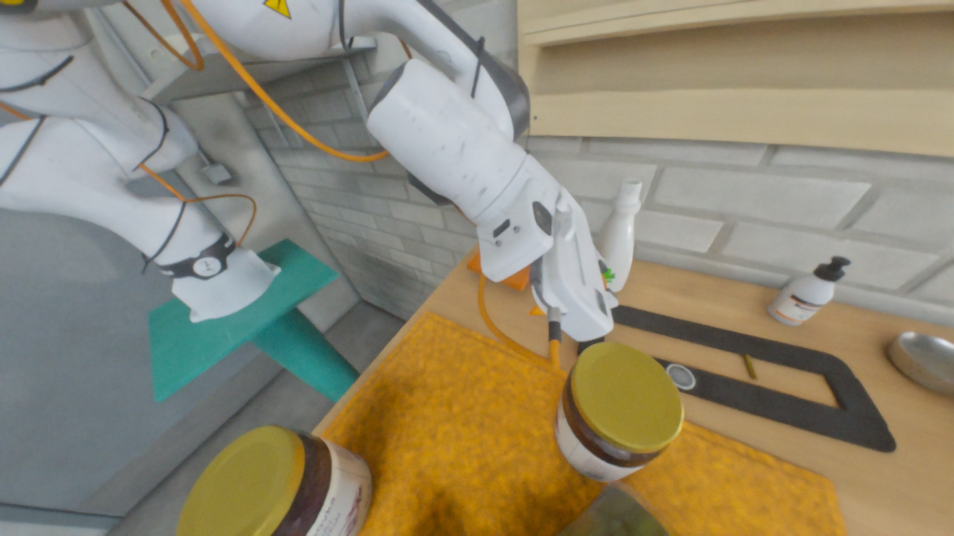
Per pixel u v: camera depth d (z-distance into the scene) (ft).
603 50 1.006
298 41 0.629
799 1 0.548
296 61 1.463
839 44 0.681
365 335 4.716
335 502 0.581
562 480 0.753
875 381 0.826
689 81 0.928
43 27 0.618
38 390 2.025
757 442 0.758
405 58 1.533
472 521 0.700
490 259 0.636
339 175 2.802
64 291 2.093
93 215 1.014
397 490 0.778
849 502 0.605
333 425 0.961
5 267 1.782
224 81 1.718
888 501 0.587
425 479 0.796
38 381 2.020
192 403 3.164
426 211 2.388
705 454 0.749
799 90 0.787
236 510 0.444
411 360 1.164
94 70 0.785
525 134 1.402
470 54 0.778
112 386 2.476
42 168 0.838
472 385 1.038
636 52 0.957
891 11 0.544
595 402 0.540
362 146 2.295
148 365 2.720
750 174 1.044
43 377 2.045
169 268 1.293
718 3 0.623
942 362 0.815
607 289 0.875
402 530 0.698
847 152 0.839
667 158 1.178
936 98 0.630
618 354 0.623
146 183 2.449
